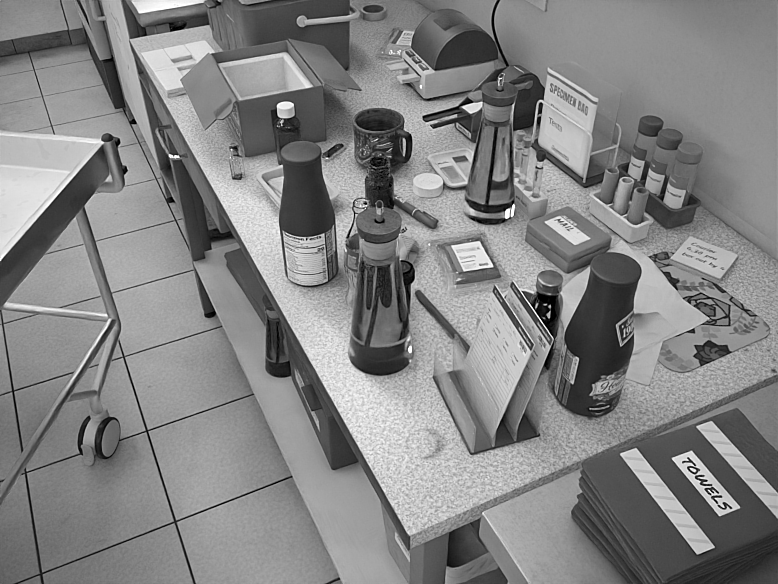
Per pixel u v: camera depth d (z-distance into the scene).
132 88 2.806
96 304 2.405
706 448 0.767
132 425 2.042
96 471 1.931
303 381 1.702
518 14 1.619
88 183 1.584
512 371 0.877
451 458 0.904
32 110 3.363
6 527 1.812
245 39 1.557
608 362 0.884
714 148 1.238
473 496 0.865
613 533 0.737
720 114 1.207
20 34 3.660
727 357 1.027
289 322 1.082
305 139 1.439
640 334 1.053
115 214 2.770
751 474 0.742
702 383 0.992
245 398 2.112
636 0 1.300
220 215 1.458
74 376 1.797
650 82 1.326
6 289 1.352
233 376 2.173
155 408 2.086
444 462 0.900
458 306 1.105
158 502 1.863
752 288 1.133
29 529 1.808
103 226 2.715
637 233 1.205
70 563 1.745
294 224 1.067
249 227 1.251
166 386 2.146
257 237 1.231
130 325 2.332
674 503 0.718
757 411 0.905
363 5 1.974
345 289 1.134
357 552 1.515
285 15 1.544
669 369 1.010
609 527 0.740
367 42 1.800
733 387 0.987
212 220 2.432
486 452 0.911
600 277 0.831
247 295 2.071
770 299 1.115
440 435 0.930
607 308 0.850
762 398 0.920
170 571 1.727
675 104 1.288
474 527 1.514
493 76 1.452
